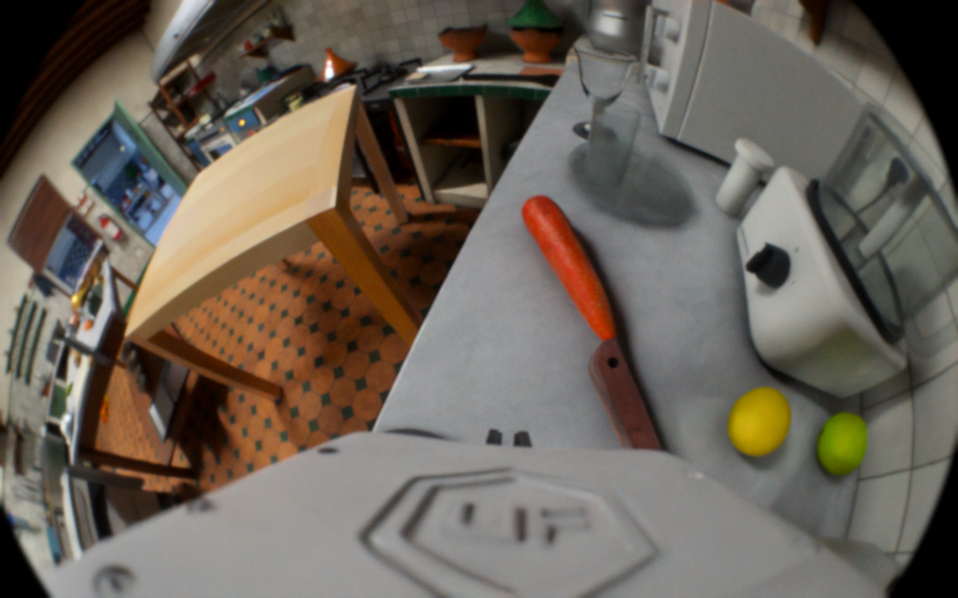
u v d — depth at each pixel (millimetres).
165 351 600
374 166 1199
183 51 717
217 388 1282
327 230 498
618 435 187
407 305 892
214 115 1719
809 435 137
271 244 473
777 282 148
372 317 1331
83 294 479
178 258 532
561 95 440
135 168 4204
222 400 1243
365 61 1336
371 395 1163
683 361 205
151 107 1290
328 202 465
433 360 238
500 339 238
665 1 207
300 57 1318
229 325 1474
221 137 1522
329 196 473
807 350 124
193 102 1773
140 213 4351
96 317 584
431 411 219
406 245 1501
